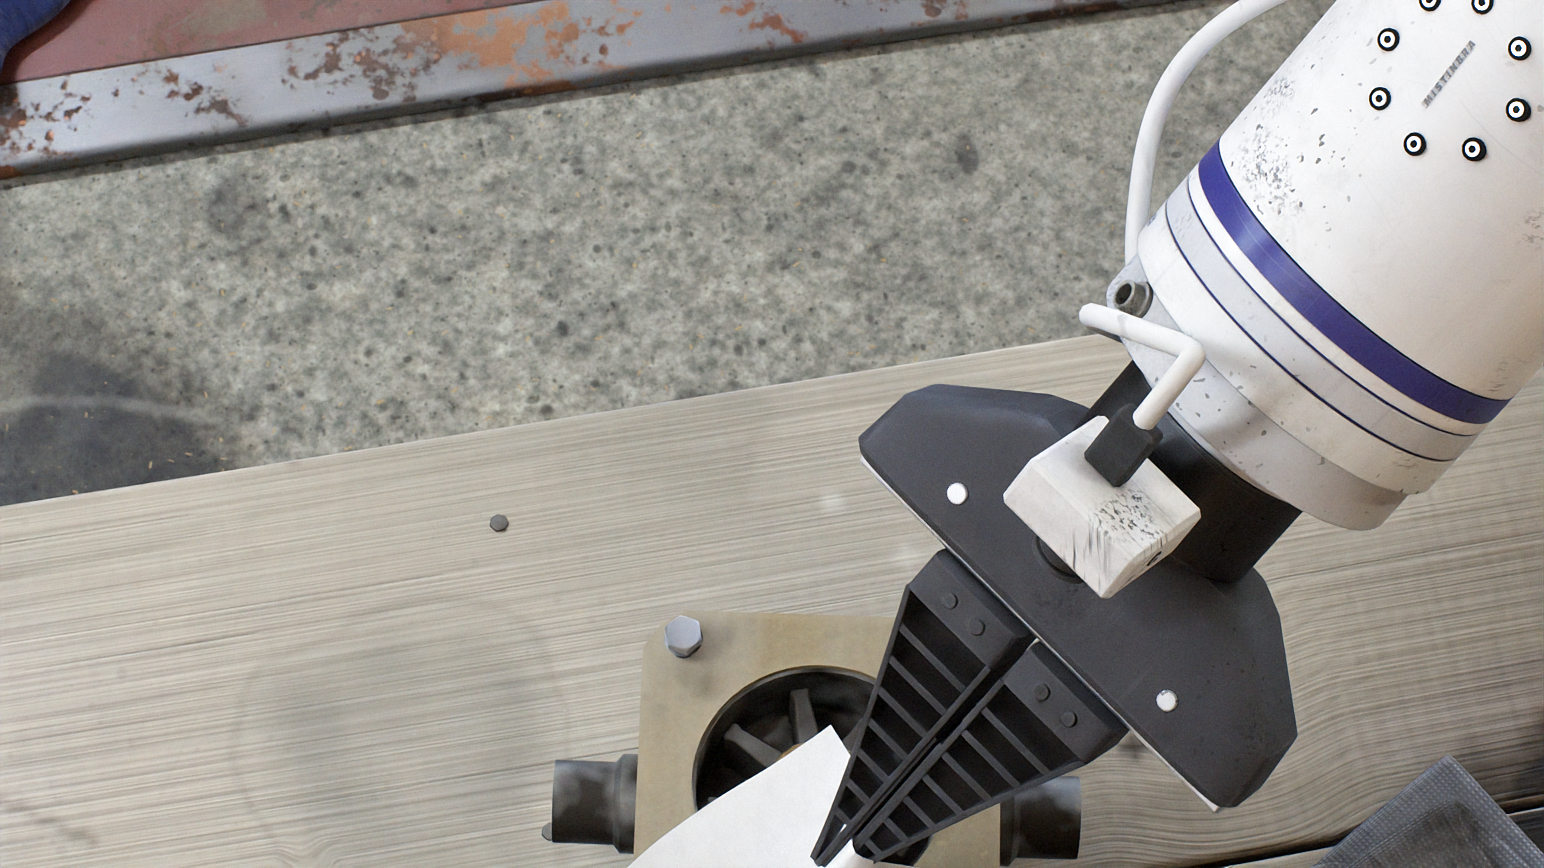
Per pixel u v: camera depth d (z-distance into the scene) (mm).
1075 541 887
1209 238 913
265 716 1157
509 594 1176
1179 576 953
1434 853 1124
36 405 2056
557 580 1178
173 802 1145
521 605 1174
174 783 1147
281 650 1166
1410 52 880
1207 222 916
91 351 2071
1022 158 2130
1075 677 984
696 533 1185
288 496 1188
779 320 2085
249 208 2110
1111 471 892
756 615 1104
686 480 1193
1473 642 1173
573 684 1163
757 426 1201
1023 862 1141
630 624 1172
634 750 1154
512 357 2073
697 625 1089
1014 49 2161
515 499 1189
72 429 2051
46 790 1145
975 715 989
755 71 2152
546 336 2079
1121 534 883
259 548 1181
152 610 1171
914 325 2085
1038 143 2135
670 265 2098
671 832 1055
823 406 1204
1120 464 890
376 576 1177
